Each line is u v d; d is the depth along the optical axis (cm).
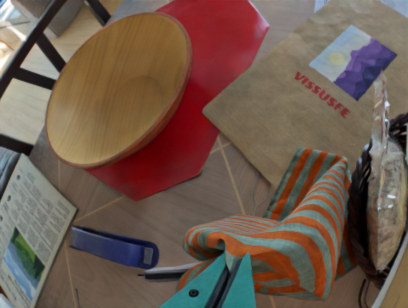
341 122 34.9
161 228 39.3
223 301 8.5
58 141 42.0
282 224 14.5
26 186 53.0
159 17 42.2
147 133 33.4
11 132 200.9
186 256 36.5
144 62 48.7
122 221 42.0
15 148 58.7
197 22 51.2
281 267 12.3
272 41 43.6
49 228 46.4
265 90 40.7
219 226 17.7
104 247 35.0
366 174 31.5
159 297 35.7
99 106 49.7
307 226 14.3
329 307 27.7
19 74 56.2
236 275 9.4
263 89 40.9
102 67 50.2
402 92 32.5
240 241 11.5
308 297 21.6
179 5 55.4
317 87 37.8
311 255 13.1
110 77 50.5
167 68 45.4
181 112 44.6
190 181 40.2
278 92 39.8
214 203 37.8
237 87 42.3
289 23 43.7
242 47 45.0
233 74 43.6
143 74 49.4
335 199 20.9
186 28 51.6
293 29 43.0
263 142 38.0
